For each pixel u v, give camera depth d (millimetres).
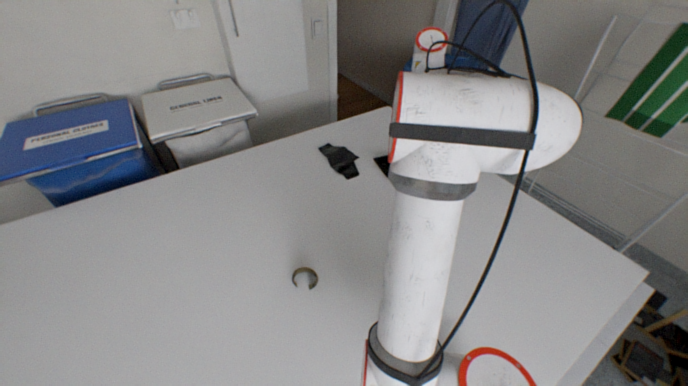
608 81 1585
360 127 1370
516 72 1986
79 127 1107
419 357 390
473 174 326
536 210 977
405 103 304
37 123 1125
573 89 1738
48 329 668
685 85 1015
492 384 408
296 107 1955
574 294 751
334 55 1855
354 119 1427
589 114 1715
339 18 3560
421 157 319
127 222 912
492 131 293
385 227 911
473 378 413
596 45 1574
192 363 620
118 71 1318
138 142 1069
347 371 613
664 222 1598
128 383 591
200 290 745
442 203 335
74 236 868
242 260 814
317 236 881
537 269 805
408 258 361
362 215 948
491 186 1066
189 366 616
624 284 775
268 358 629
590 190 1857
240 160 1163
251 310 708
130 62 1322
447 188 318
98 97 1292
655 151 1524
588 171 1828
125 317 691
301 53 1584
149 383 592
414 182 328
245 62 1451
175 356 630
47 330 666
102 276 771
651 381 1235
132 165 1163
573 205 1978
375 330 444
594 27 1554
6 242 848
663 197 1564
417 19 2546
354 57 3587
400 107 304
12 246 838
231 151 1369
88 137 1056
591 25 1562
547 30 1743
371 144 1263
